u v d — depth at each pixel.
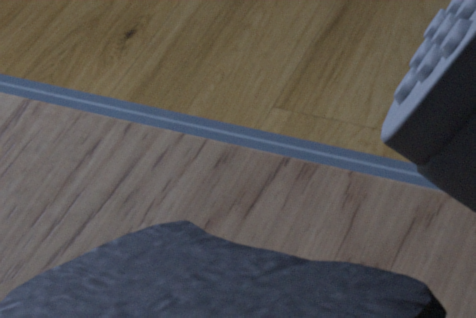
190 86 1.632
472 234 0.346
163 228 0.331
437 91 0.089
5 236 0.360
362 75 1.621
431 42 0.098
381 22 1.704
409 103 0.094
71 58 1.697
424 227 0.350
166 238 0.326
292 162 0.374
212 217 0.359
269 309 0.289
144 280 0.310
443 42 0.091
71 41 1.727
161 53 1.690
